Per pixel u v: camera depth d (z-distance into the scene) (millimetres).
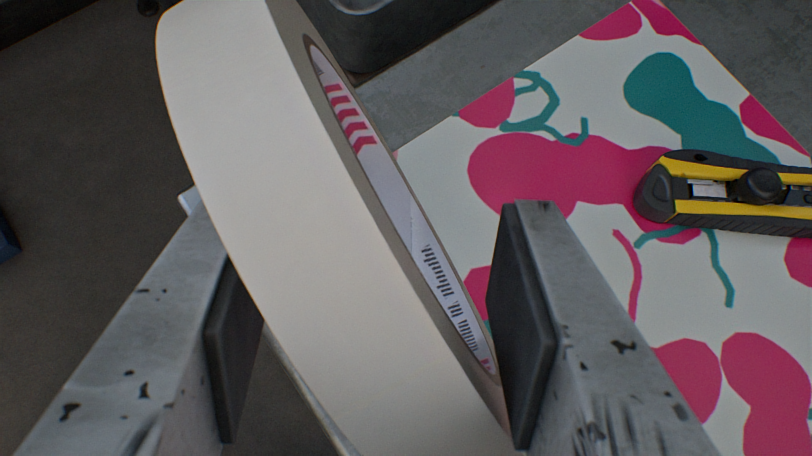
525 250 89
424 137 260
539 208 97
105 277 1106
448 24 435
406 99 267
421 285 85
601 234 249
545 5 284
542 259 86
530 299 80
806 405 231
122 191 1157
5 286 1096
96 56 1244
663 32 280
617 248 247
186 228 87
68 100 1212
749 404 230
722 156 248
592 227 250
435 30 430
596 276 83
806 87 275
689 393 231
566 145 261
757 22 285
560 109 266
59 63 1236
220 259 81
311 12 410
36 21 1235
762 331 239
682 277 245
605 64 274
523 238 91
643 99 269
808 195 247
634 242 249
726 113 268
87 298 1094
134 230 1135
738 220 239
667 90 271
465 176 255
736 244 250
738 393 231
